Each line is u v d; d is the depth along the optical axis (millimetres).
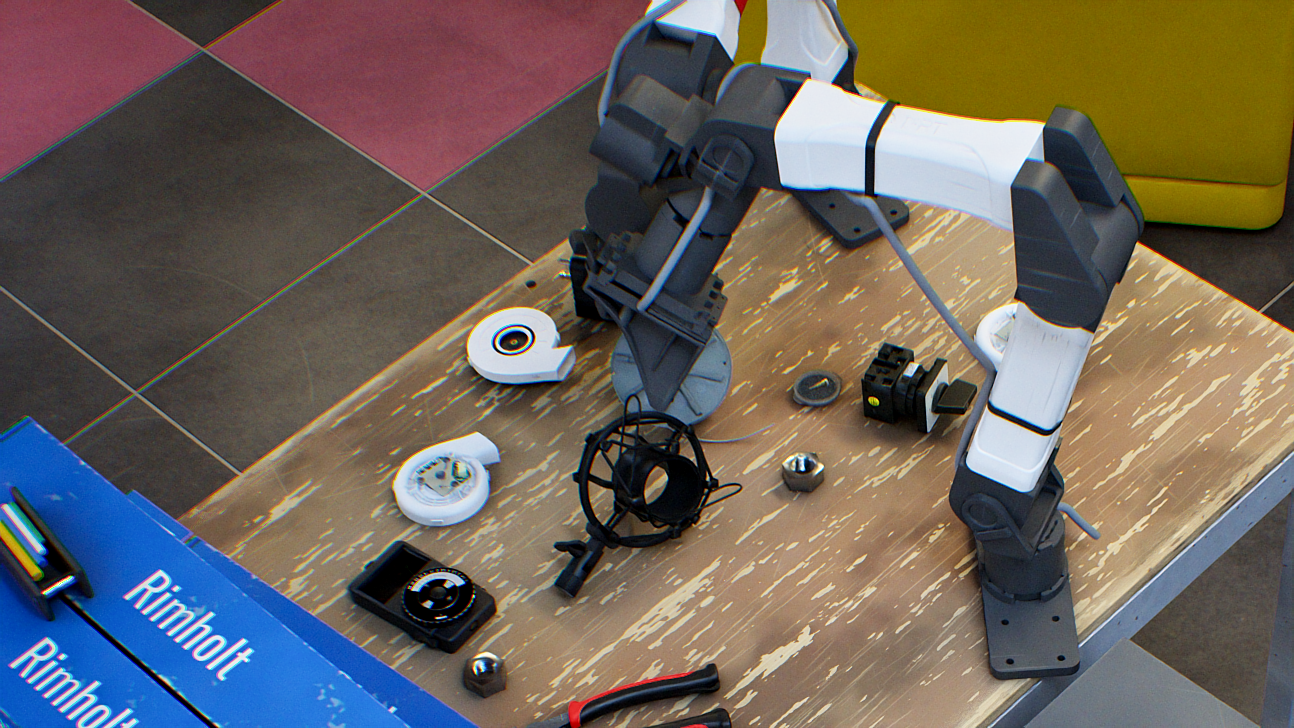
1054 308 1866
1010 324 2336
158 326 3513
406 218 3628
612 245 2001
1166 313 2369
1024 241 1827
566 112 3755
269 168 3700
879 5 3352
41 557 1789
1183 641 3158
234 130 3752
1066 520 2224
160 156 3723
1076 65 3388
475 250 3586
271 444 3378
